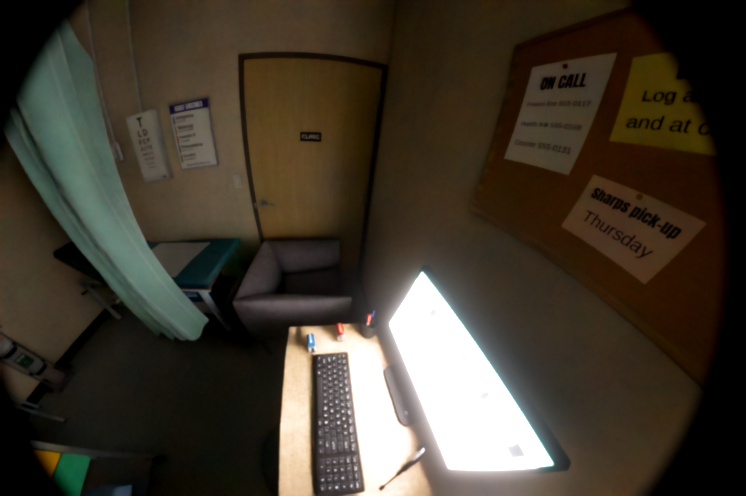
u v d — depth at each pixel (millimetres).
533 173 220
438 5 298
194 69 570
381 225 1198
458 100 380
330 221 1481
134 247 448
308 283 1222
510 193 277
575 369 144
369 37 684
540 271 234
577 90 105
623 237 95
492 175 316
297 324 901
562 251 184
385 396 467
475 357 261
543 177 203
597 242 129
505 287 314
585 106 104
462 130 397
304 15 542
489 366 229
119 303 872
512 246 297
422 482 249
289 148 1061
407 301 512
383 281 1177
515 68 184
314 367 524
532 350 230
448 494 214
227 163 1018
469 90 330
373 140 1130
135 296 493
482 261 385
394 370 538
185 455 440
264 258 1097
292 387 461
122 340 796
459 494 209
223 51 565
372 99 946
